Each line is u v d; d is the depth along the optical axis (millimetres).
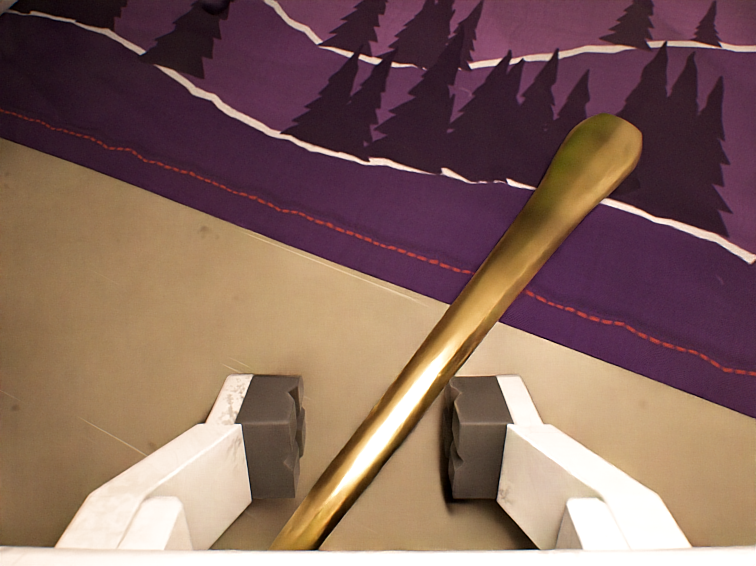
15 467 124
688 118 136
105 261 142
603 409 113
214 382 126
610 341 117
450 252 130
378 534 109
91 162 155
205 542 82
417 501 111
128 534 62
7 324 139
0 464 125
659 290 120
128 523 64
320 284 132
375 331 126
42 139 161
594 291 122
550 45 150
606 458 109
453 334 99
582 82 144
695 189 128
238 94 158
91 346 133
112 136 158
